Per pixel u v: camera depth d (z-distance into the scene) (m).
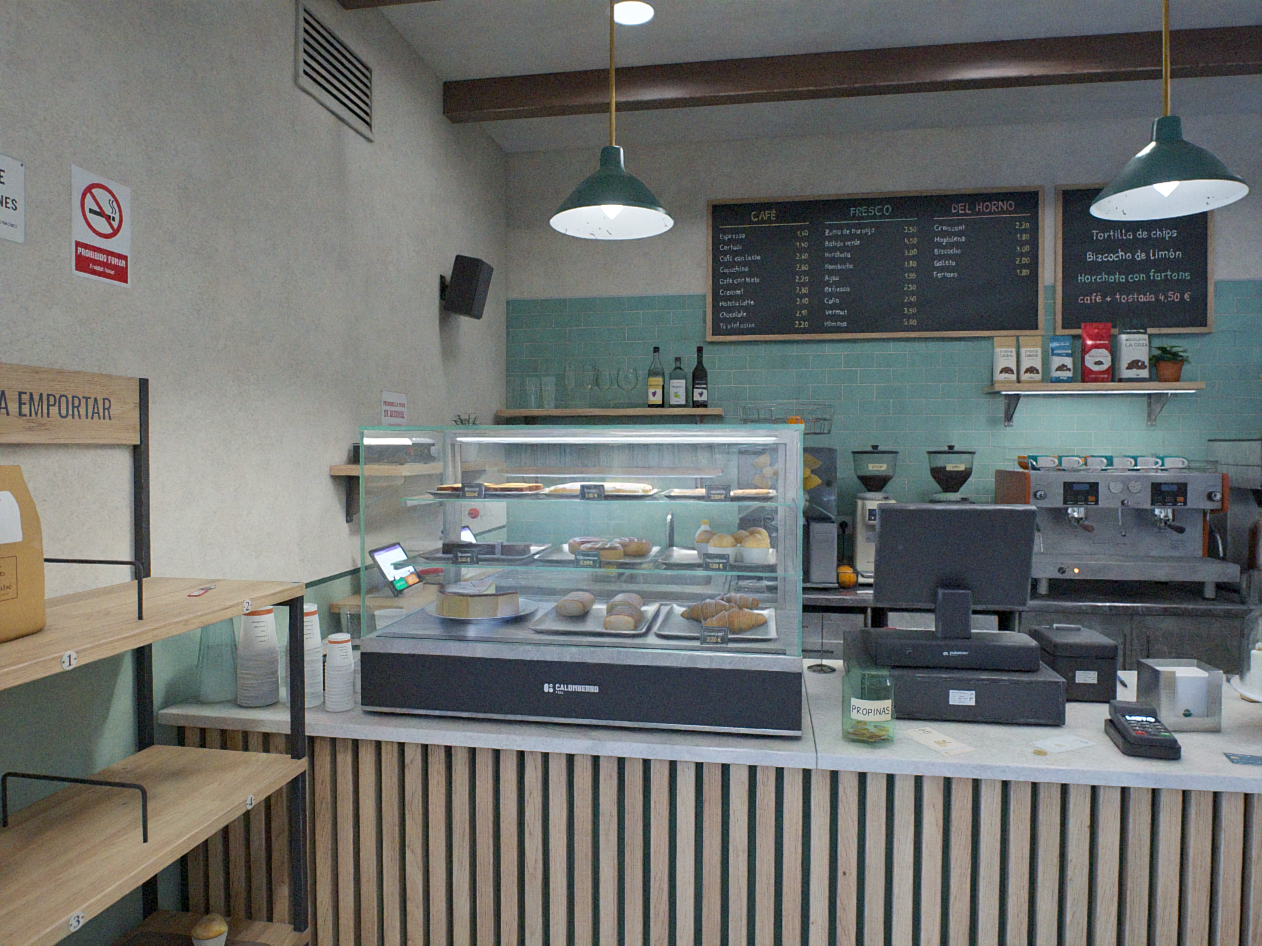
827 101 3.530
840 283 3.885
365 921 1.727
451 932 1.725
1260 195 3.591
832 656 3.312
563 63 3.186
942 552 1.778
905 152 3.841
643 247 4.058
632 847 1.628
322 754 1.737
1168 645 3.099
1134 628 3.118
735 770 1.590
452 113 3.334
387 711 1.726
